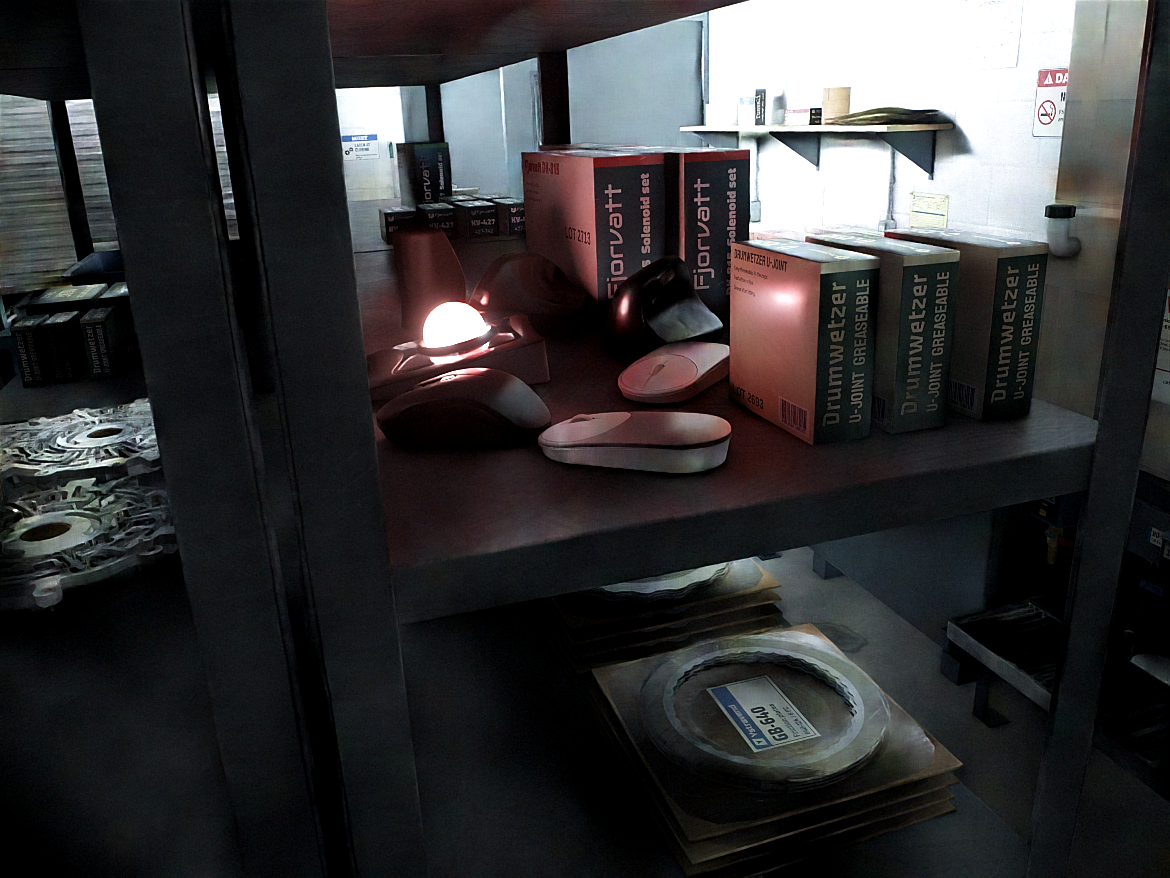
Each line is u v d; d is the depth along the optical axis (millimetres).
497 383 544
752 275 553
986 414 544
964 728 2509
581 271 855
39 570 785
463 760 763
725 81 4793
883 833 663
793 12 4102
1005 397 545
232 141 1302
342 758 415
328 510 379
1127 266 476
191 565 368
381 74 1793
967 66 3135
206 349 345
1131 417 509
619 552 432
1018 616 2426
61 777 576
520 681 869
